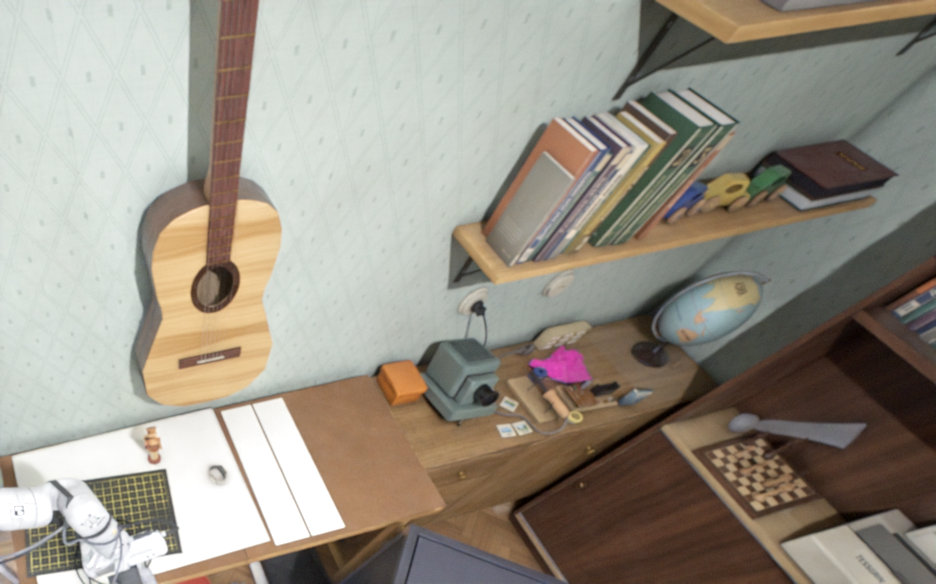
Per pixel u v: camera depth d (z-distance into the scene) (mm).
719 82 883
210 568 1132
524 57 748
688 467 1383
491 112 814
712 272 1412
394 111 767
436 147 844
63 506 705
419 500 1216
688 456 1368
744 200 1019
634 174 834
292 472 1246
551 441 1395
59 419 1240
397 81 728
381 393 1415
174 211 732
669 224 1026
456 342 1293
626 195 911
